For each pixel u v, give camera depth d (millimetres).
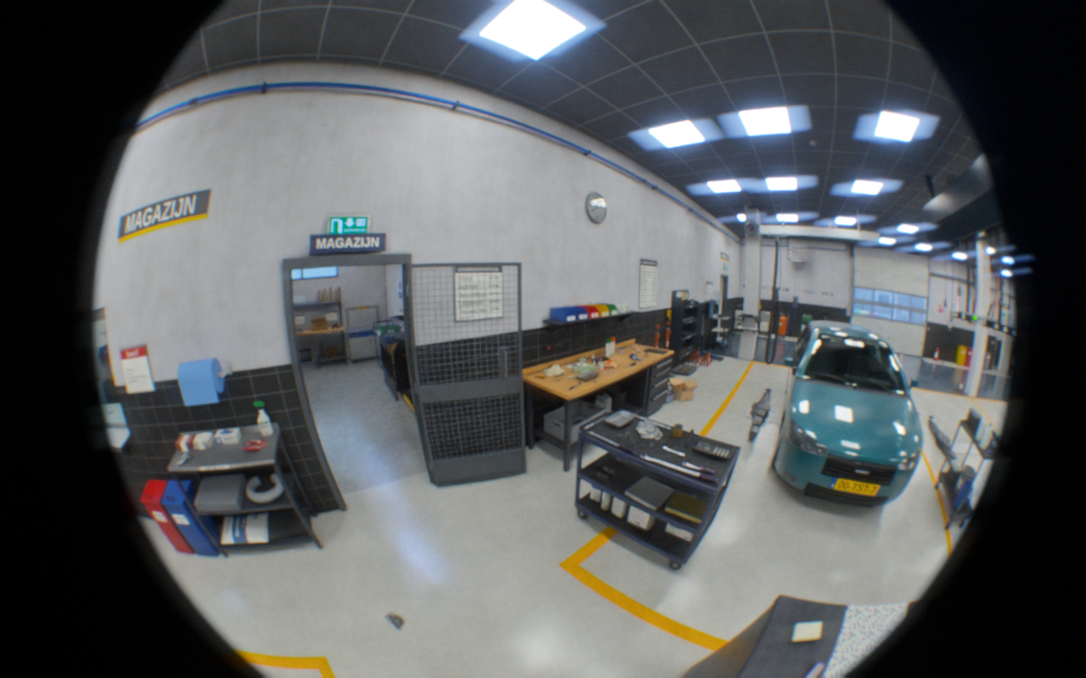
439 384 2204
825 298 7562
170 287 620
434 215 2152
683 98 2143
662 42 1382
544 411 3277
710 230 6915
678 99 2181
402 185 1916
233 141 802
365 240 1753
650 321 4789
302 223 1427
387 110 1658
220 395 1004
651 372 3578
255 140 955
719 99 1993
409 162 1911
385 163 1777
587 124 2978
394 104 1681
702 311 6810
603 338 3892
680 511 1369
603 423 2011
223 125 662
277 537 952
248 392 1198
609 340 3682
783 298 8918
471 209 2376
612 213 3760
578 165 3212
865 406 1496
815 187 3363
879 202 2644
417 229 2073
